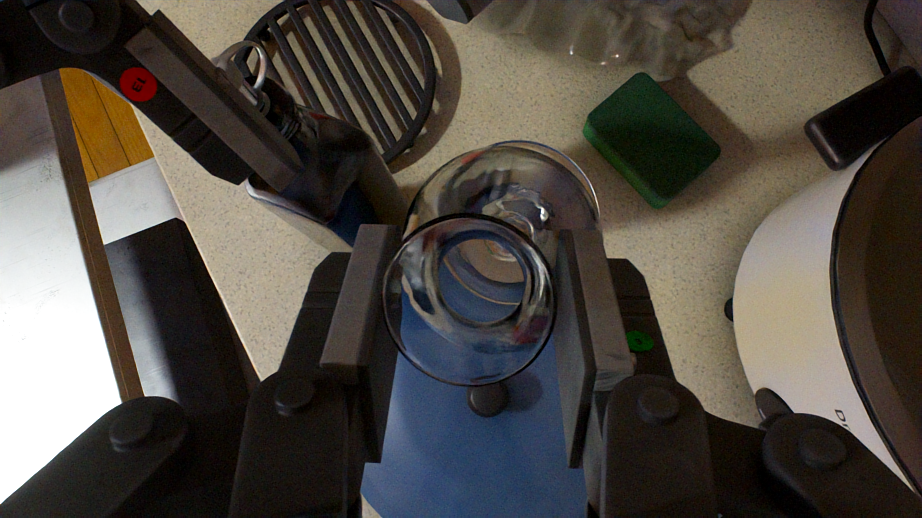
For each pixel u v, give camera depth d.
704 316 0.512
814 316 0.358
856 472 0.072
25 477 0.693
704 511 0.068
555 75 0.553
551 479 0.480
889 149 0.340
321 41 0.569
